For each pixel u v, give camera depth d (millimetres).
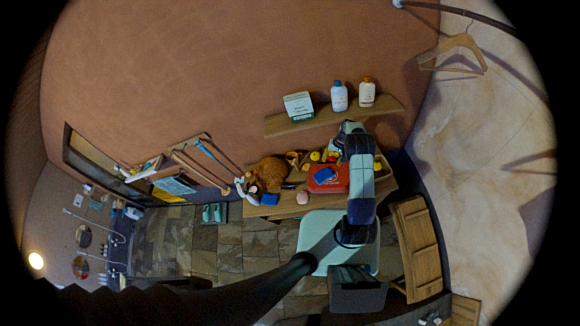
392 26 319
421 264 551
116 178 1340
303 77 589
